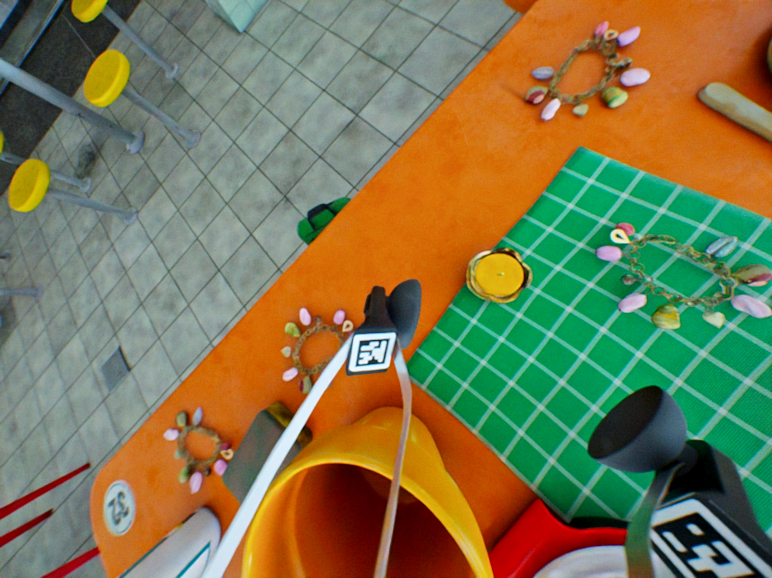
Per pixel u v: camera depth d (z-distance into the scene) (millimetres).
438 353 233
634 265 192
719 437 171
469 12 1096
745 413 169
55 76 2268
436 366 232
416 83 1123
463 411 219
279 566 145
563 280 212
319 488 183
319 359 270
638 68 210
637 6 227
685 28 213
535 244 222
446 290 241
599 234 209
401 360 89
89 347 1542
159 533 299
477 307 229
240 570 261
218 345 315
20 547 1459
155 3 1924
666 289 191
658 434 75
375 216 275
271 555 143
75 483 1400
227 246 1321
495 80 257
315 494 178
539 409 203
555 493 192
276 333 291
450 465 218
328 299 277
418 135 274
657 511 67
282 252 1207
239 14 1481
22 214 2064
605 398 192
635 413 99
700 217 191
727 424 170
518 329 216
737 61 199
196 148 1518
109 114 1884
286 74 1380
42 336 1713
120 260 1579
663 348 186
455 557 145
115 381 1422
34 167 1178
